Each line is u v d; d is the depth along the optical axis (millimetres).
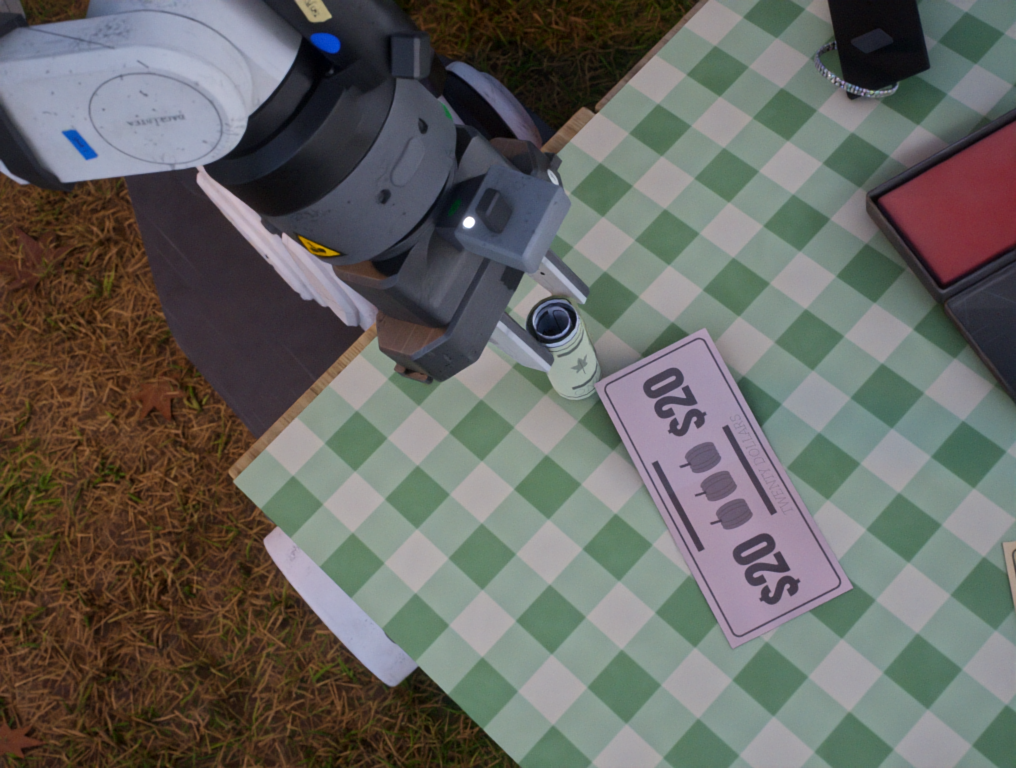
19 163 555
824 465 747
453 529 777
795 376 770
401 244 640
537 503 773
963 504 723
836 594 718
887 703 693
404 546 779
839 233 799
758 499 747
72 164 562
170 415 1735
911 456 739
